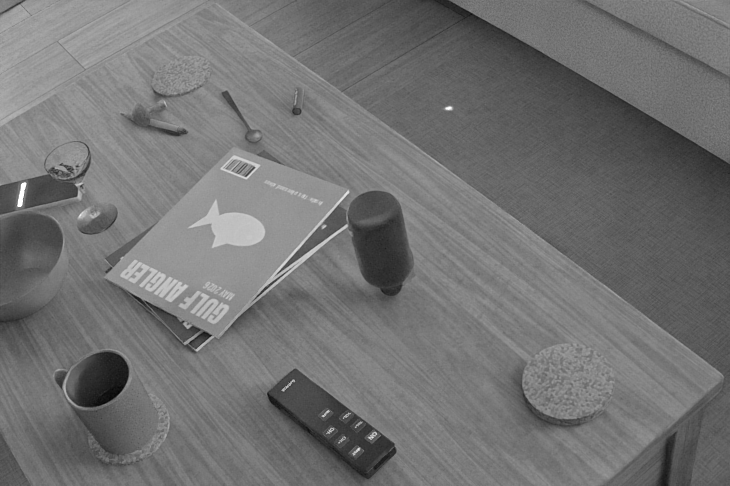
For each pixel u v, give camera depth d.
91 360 1.096
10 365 1.235
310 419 1.082
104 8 2.691
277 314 1.219
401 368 1.134
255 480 1.064
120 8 2.675
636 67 1.809
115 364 1.105
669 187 1.874
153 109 1.522
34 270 1.339
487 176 1.976
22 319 1.286
